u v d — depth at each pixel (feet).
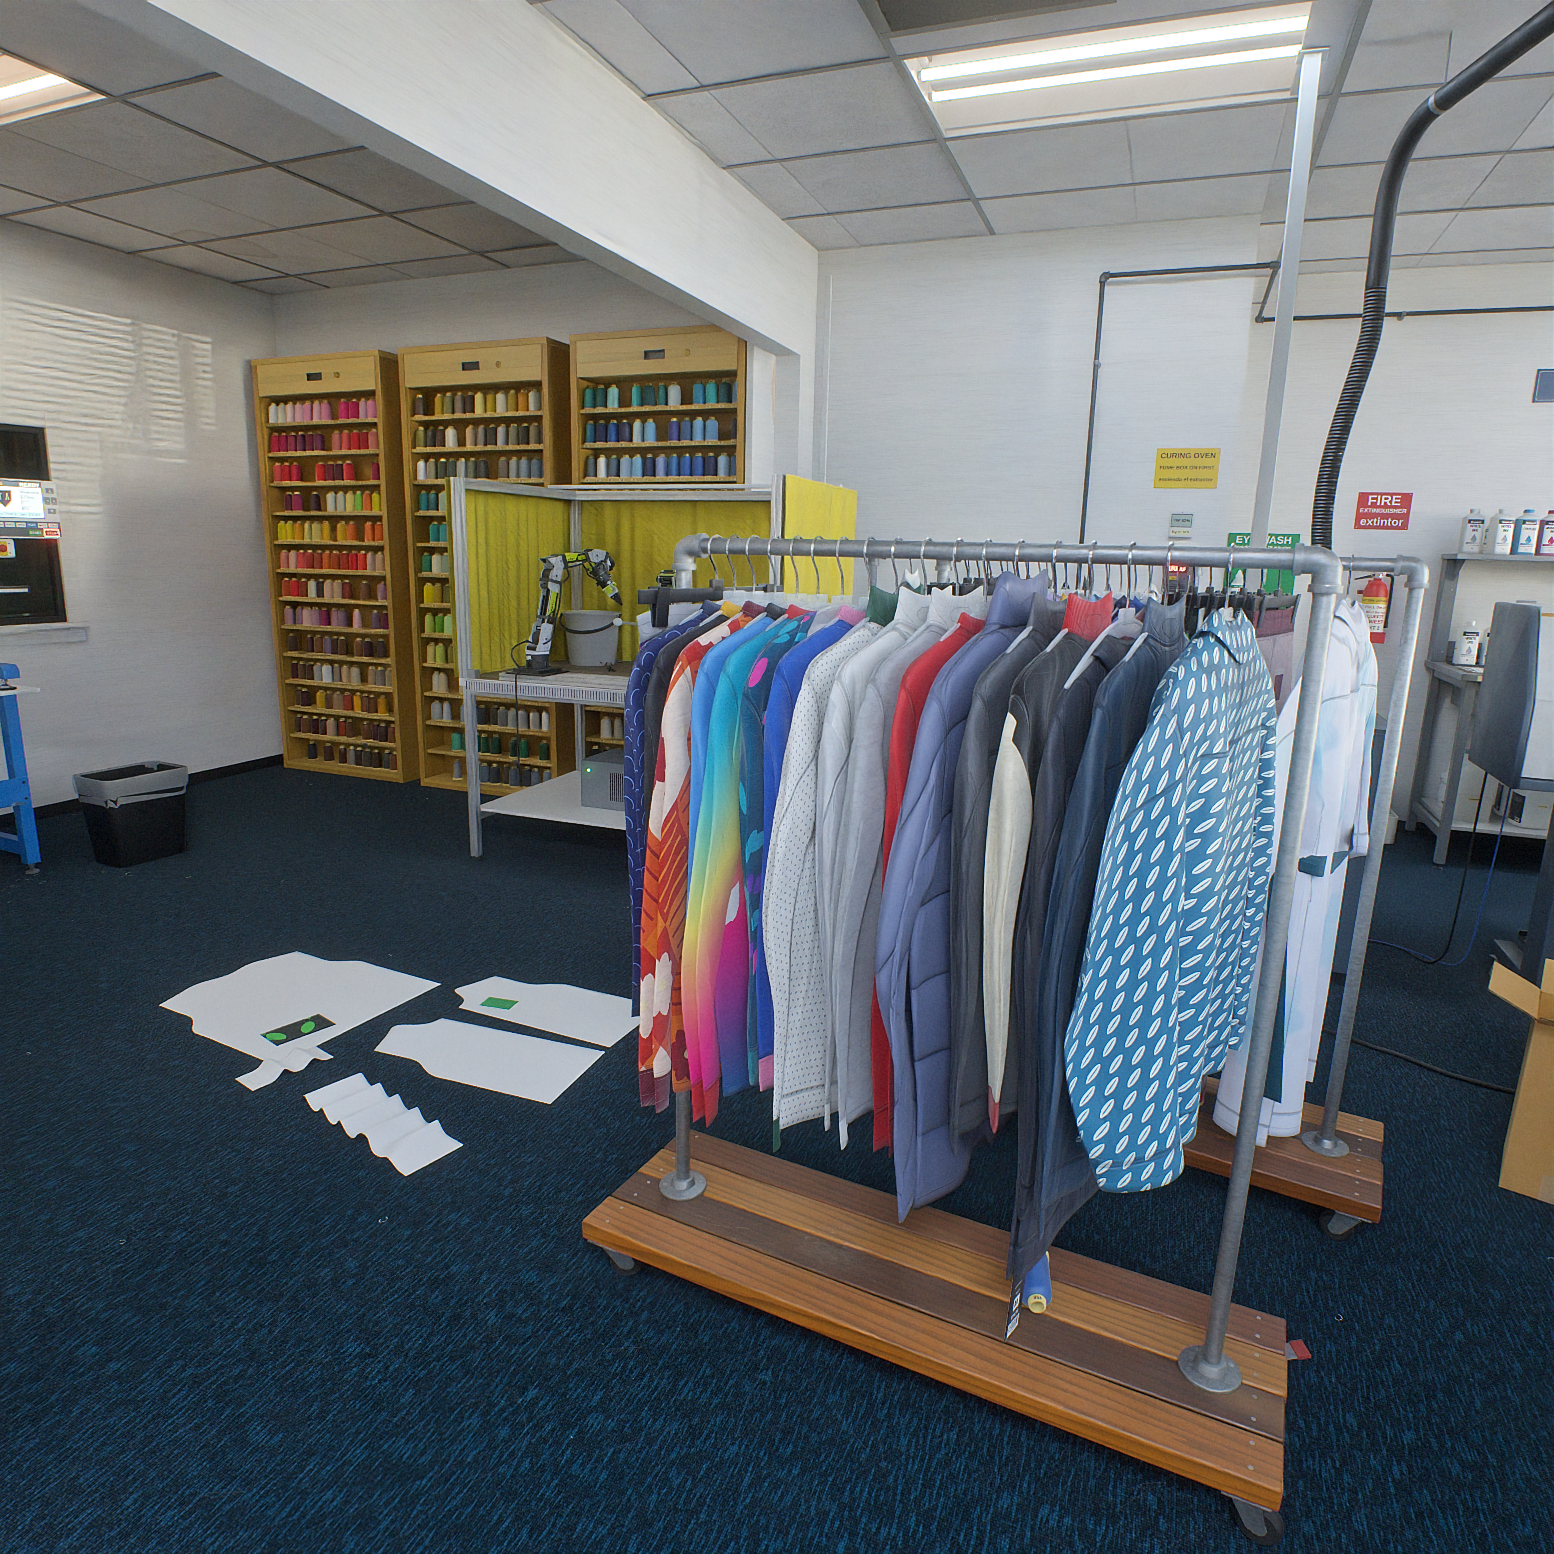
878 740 4.255
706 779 4.606
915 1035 4.351
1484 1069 8.707
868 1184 6.965
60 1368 5.171
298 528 18.384
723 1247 5.681
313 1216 6.464
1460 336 14.955
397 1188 6.781
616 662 15.544
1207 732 3.780
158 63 9.446
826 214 13.497
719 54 9.198
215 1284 5.827
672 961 4.878
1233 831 4.522
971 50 9.632
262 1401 5.027
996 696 4.070
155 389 16.490
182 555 17.293
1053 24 8.480
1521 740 8.534
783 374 15.104
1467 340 14.932
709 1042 4.821
